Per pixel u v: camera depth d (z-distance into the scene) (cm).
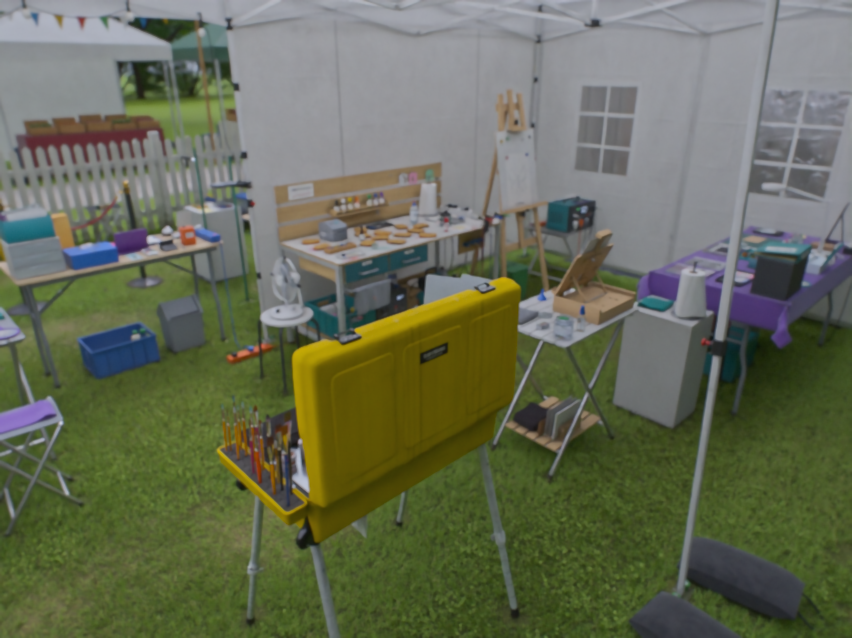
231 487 279.0
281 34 374.1
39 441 294.9
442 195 513.6
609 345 288.4
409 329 142.6
